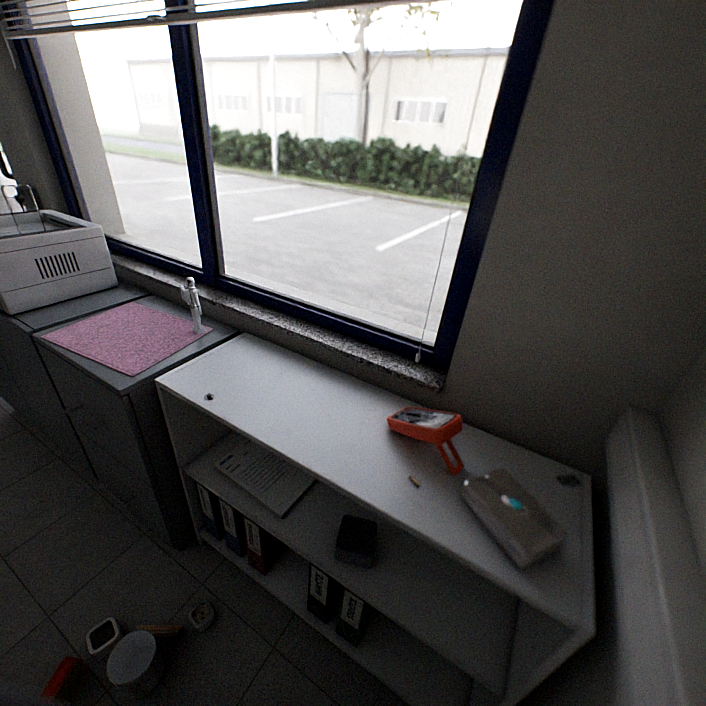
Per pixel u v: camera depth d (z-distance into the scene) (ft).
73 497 4.852
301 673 3.453
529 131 1.946
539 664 1.999
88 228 4.130
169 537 4.082
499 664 2.473
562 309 2.236
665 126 1.673
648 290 1.969
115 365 3.170
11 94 4.511
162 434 3.463
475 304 2.515
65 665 3.094
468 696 3.185
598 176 1.875
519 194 2.095
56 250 3.930
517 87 2.042
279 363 3.415
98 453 4.149
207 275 4.290
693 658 1.115
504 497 2.093
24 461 5.287
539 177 2.010
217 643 3.604
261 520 3.251
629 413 2.182
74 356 3.263
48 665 3.365
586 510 2.254
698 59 1.539
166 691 3.273
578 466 2.626
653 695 1.138
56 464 5.284
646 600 1.351
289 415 2.801
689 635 1.168
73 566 4.115
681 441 1.835
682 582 1.315
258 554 3.736
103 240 4.309
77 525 4.527
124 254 5.090
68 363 3.304
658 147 1.715
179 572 4.144
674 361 2.044
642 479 1.731
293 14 2.453
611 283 2.044
